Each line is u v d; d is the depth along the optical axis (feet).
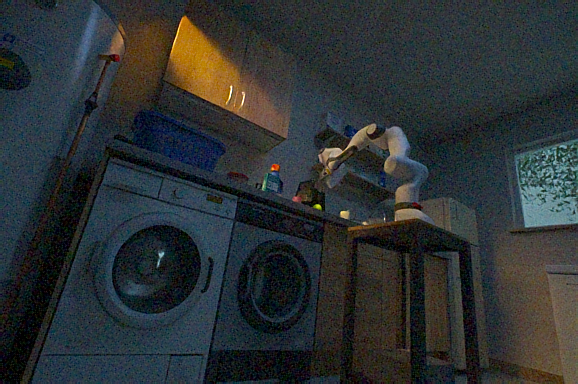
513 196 9.557
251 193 4.726
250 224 4.799
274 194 4.990
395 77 9.249
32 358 2.977
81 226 3.428
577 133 8.607
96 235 3.503
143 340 3.576
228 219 4.546
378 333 6.004
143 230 3.722
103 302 3.328
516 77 8.578
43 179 3.488
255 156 7.346
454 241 4.030
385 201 10.187
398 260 5.121
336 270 5.660
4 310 3.036
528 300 8.288
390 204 10.326
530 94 9.139
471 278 4.094
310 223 5.491
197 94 5.600
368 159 9.598
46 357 3.048
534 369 7.760
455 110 10.359
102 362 3.309
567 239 7.931
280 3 7.382
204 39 5.931
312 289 5.120
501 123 10.252
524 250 8.686
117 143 3.710
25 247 3.347
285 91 6.979
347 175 8.478
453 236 4.031
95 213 3.540
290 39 8.407
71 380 3.127
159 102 5.989
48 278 4.594
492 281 9.174
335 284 5.575
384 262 6.559
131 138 5.712
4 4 3.433
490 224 9.670
